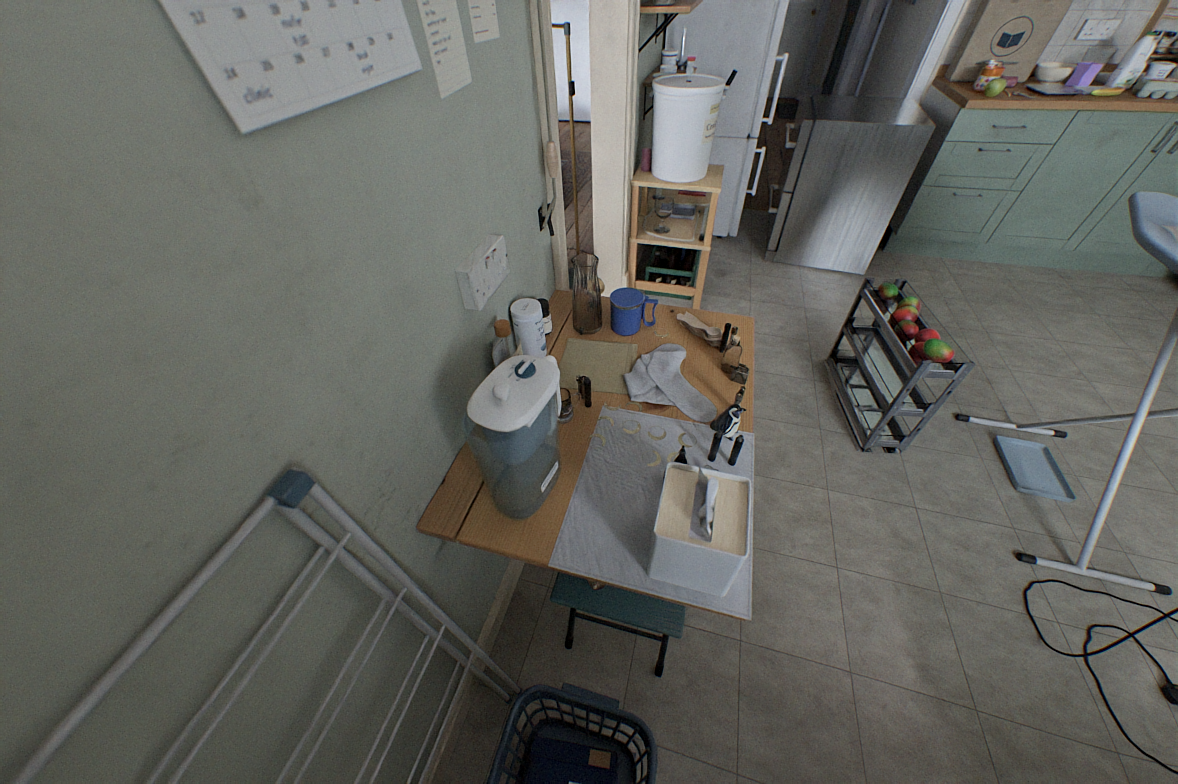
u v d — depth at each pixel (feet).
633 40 5.559
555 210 3.805
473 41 2.330
